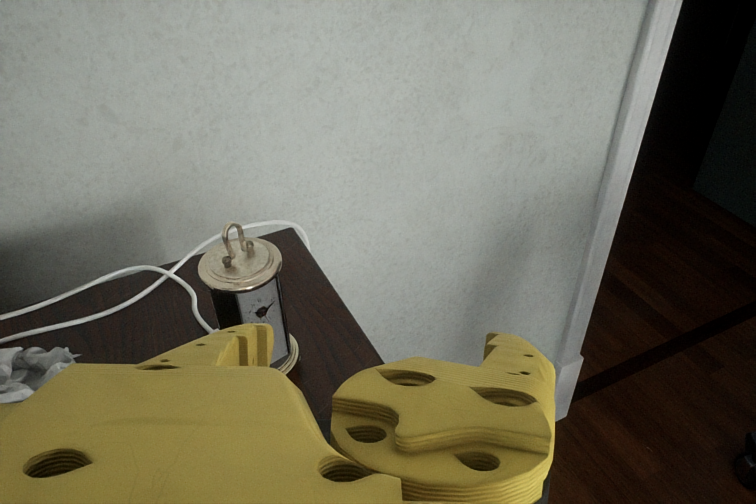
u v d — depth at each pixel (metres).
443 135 0.811
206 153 0.673
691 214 2.068
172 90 0.616
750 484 1.281
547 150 0.921
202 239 0.735
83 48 0.558
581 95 0.886
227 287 0.373
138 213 0.677
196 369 0.064
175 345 0.476
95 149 0.616
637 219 2.050
